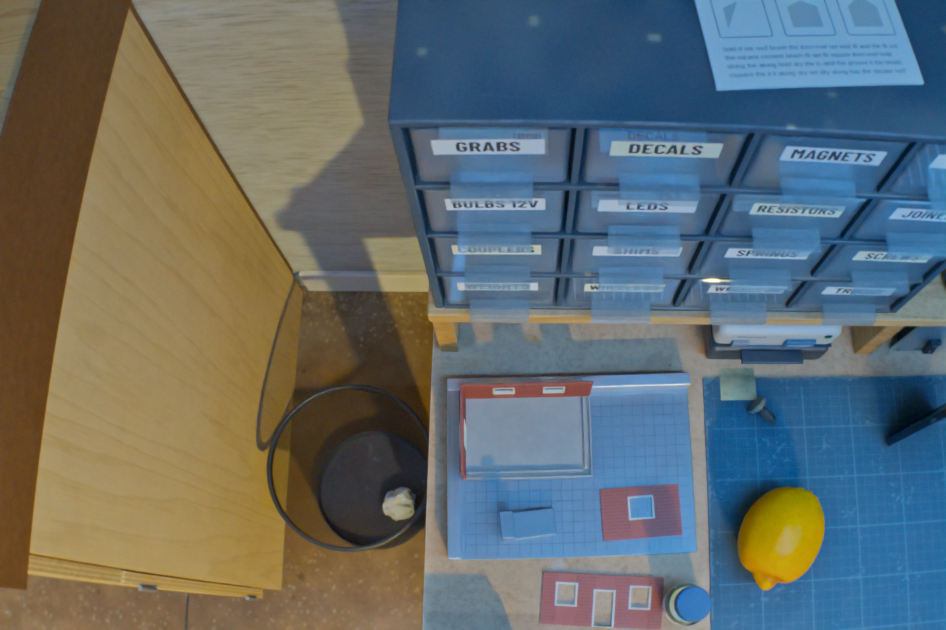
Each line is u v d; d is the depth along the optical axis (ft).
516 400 2.810
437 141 1.602
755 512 2.512
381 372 5.534
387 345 5.589
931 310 2.413
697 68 1.553
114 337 2.955
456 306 2.450
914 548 2.608
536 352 2.878
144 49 3.105
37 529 2.381
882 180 1.704
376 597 5.086
